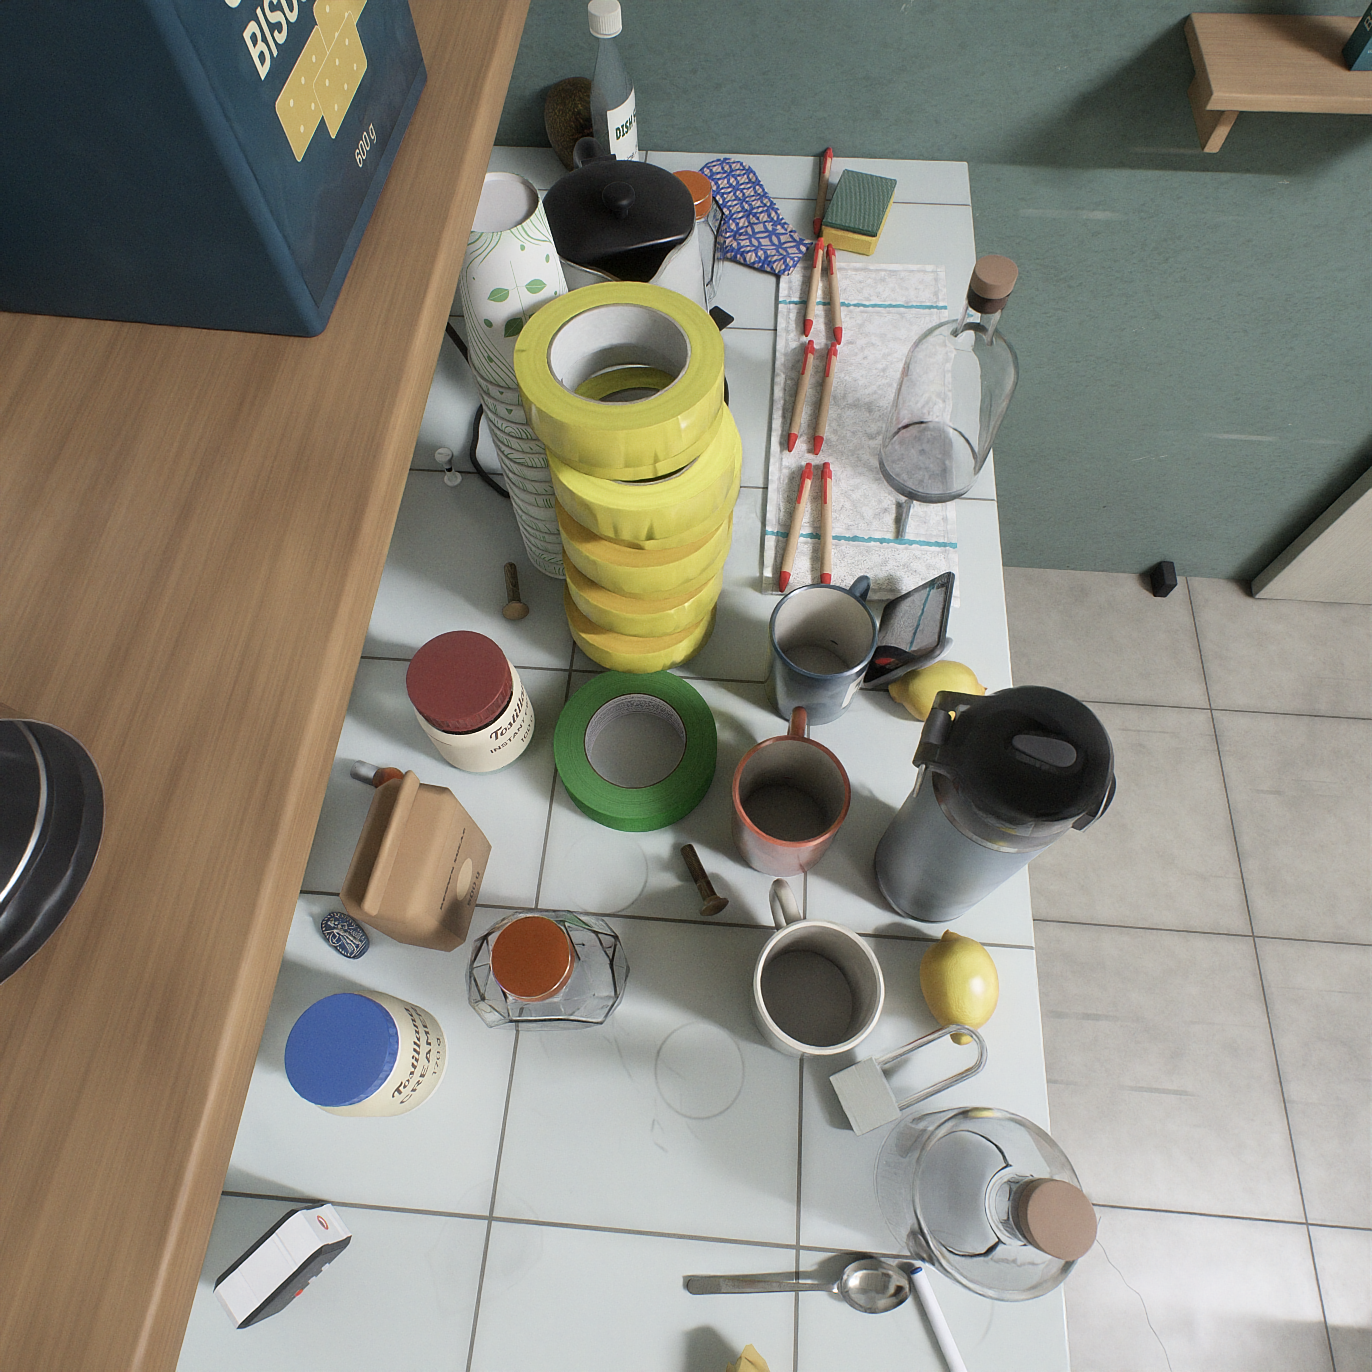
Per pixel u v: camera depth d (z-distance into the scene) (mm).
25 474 289
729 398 884
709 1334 560
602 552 588
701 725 697
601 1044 633
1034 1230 395
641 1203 591
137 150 253
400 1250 582
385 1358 558
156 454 292
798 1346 557
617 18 829
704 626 715
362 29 313
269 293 295
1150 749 1589
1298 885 1483
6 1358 189
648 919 670
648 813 667
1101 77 941
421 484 846
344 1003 533
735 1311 565
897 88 967
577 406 485
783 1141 605
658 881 681
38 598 269
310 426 296
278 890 235
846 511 818
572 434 486
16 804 235
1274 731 1599
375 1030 527
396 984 653
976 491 830
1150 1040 1386
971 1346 555
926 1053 627
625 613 637
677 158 1039
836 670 748
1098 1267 1262
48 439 295
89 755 219
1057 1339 556
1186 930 1456
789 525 812
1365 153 990
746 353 908
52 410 301
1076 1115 1344
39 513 283
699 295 727
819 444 840
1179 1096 1352
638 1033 636
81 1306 193
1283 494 1504
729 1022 638
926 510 817
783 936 575
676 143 1042
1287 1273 1255
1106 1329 1231
